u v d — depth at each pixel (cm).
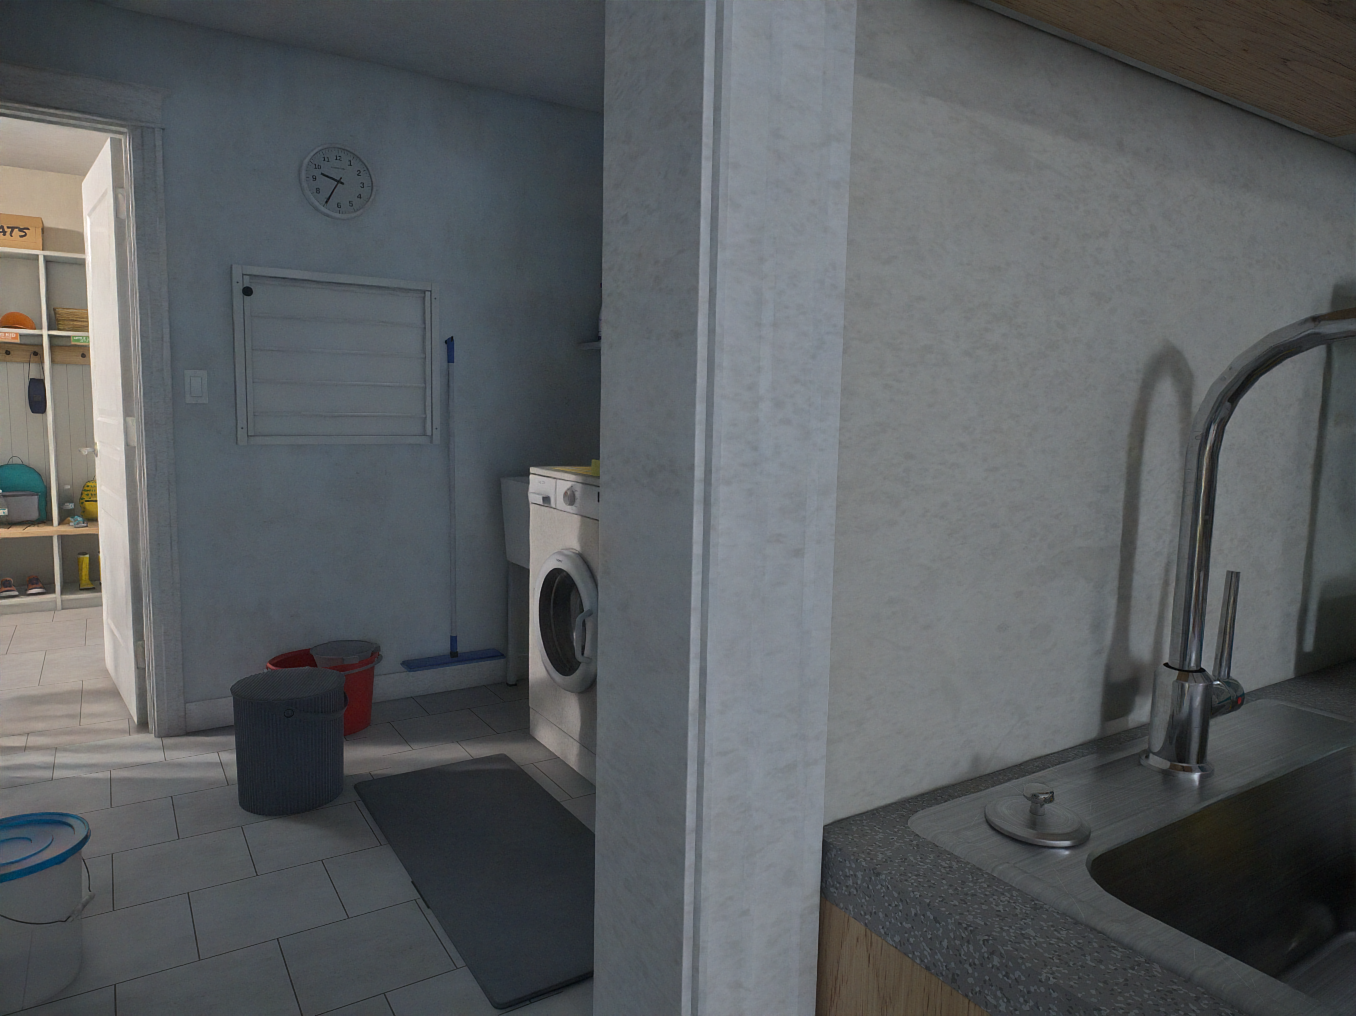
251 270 307.5
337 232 325.4
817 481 55.0
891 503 61.7
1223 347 83.3
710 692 53.6
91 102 280.5
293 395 322.3
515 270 363.4
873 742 63.2
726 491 52.5
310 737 255.7
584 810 261.6
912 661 64.5
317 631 336.0
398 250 337.7
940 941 51.0
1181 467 81.5
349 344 330.9
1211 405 67.7
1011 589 69.9
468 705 349.3
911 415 61.8
